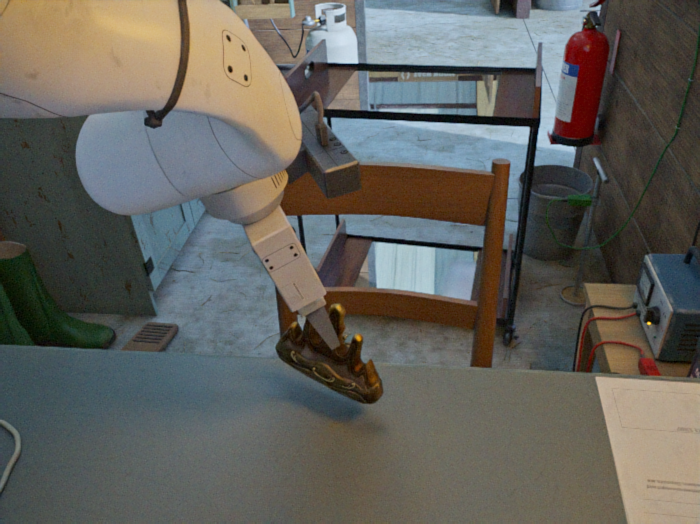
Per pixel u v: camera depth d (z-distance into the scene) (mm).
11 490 629
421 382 718
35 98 248
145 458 652
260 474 628
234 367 756
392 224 2409
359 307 1012
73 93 254
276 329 1939
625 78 1943
